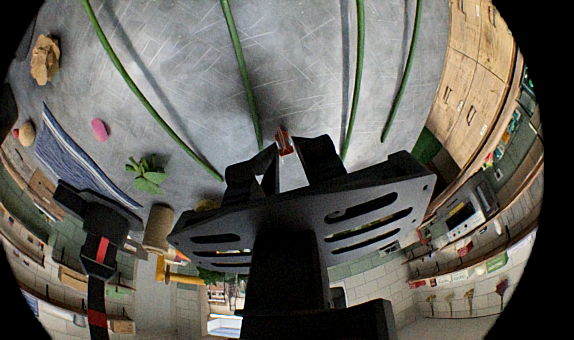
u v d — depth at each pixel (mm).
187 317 1684
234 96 125
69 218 708
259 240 65
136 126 128
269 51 99
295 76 116
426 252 1269
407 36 76
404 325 925
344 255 72
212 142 159
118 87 92
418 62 93
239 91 122
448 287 634
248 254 77
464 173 507
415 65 97
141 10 52
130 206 247
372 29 80
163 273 959
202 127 143
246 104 132
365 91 126
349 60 104
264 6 72
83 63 57
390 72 108
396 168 58
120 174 177
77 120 95
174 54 88
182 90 112
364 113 146
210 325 3387
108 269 179
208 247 76
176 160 171
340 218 58
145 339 815
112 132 124
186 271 2305
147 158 162
